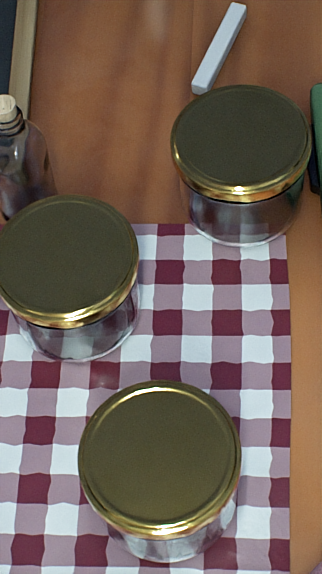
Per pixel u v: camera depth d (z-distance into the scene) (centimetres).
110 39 84.2
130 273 65.7
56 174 78.6
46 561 65.2
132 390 61.9
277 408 68.8
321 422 68.2
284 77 81.3
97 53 83.7
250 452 67.5
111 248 66.5
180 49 83.3
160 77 82.1
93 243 66.7
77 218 67.7
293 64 81.8
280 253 74.0
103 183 77.9
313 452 67.3
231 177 68.2
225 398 69.3
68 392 70.3
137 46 83.7
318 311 71.9
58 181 78.3
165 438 60.4
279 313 71.9
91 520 66.1
